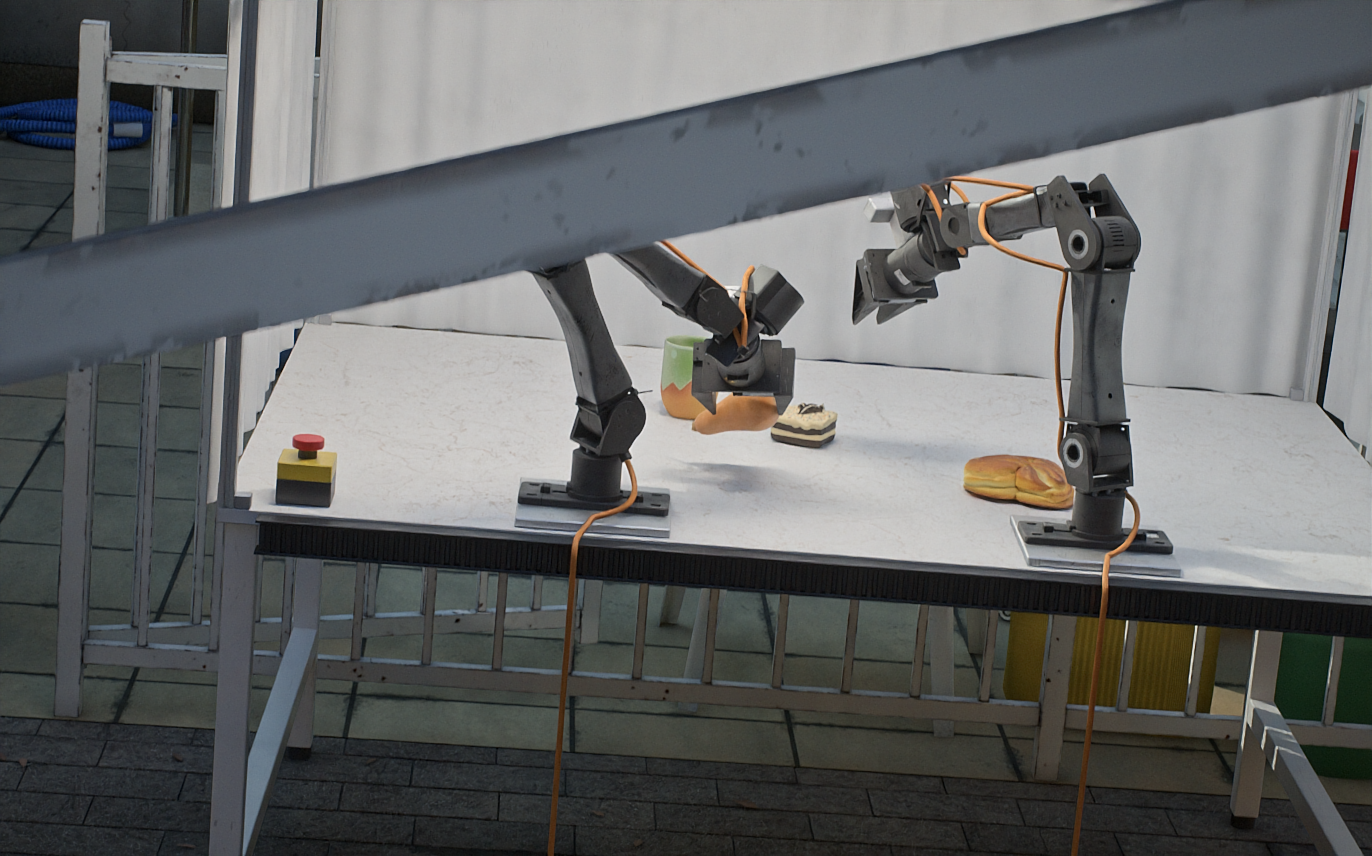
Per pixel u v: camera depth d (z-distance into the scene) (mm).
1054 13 4854
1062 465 4024
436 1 4824
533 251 474
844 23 4845
